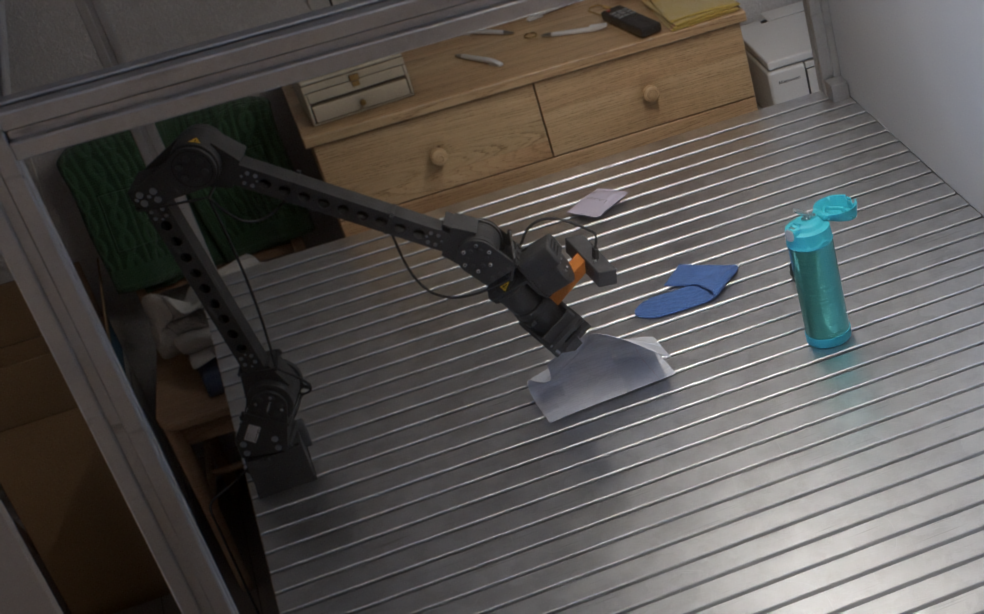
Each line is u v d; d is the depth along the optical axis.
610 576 2.578
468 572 2.640
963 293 3.071
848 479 2.698
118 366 1.584
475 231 2.681
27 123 1.432
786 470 2.728
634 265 3.302
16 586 2.762
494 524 2.716
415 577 2.637
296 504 2.837
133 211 3.770
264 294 3.401
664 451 2.811
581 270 2.784
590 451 2.838
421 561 2.666
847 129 3.639
